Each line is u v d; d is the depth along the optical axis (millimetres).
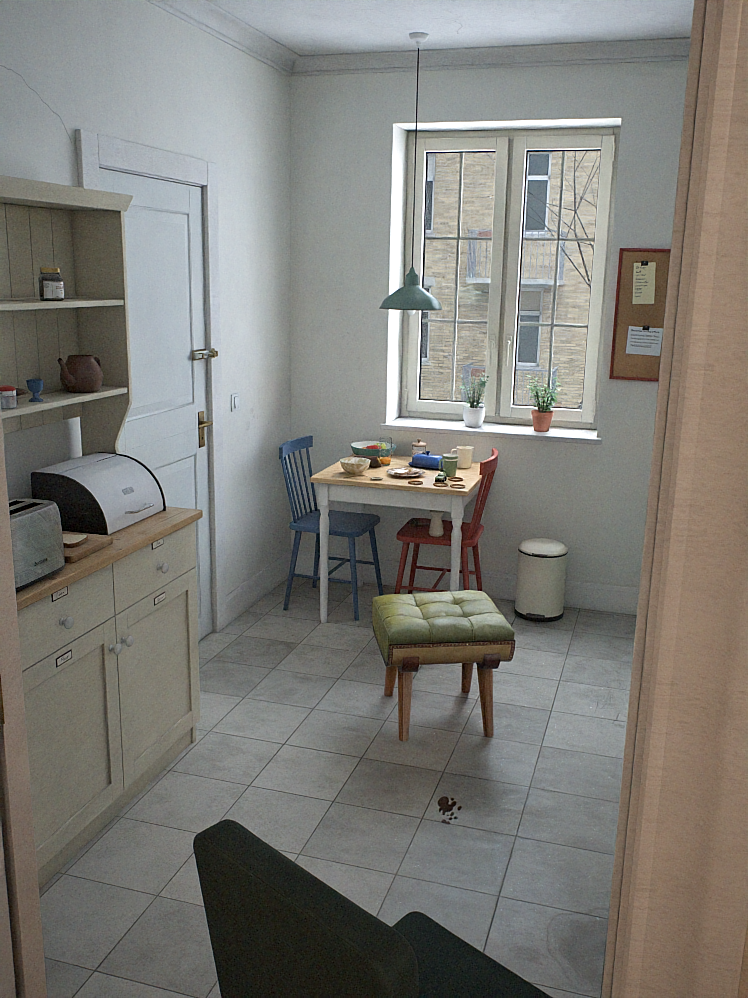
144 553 2902
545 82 4363
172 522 3030
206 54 3880
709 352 819
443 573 4767
